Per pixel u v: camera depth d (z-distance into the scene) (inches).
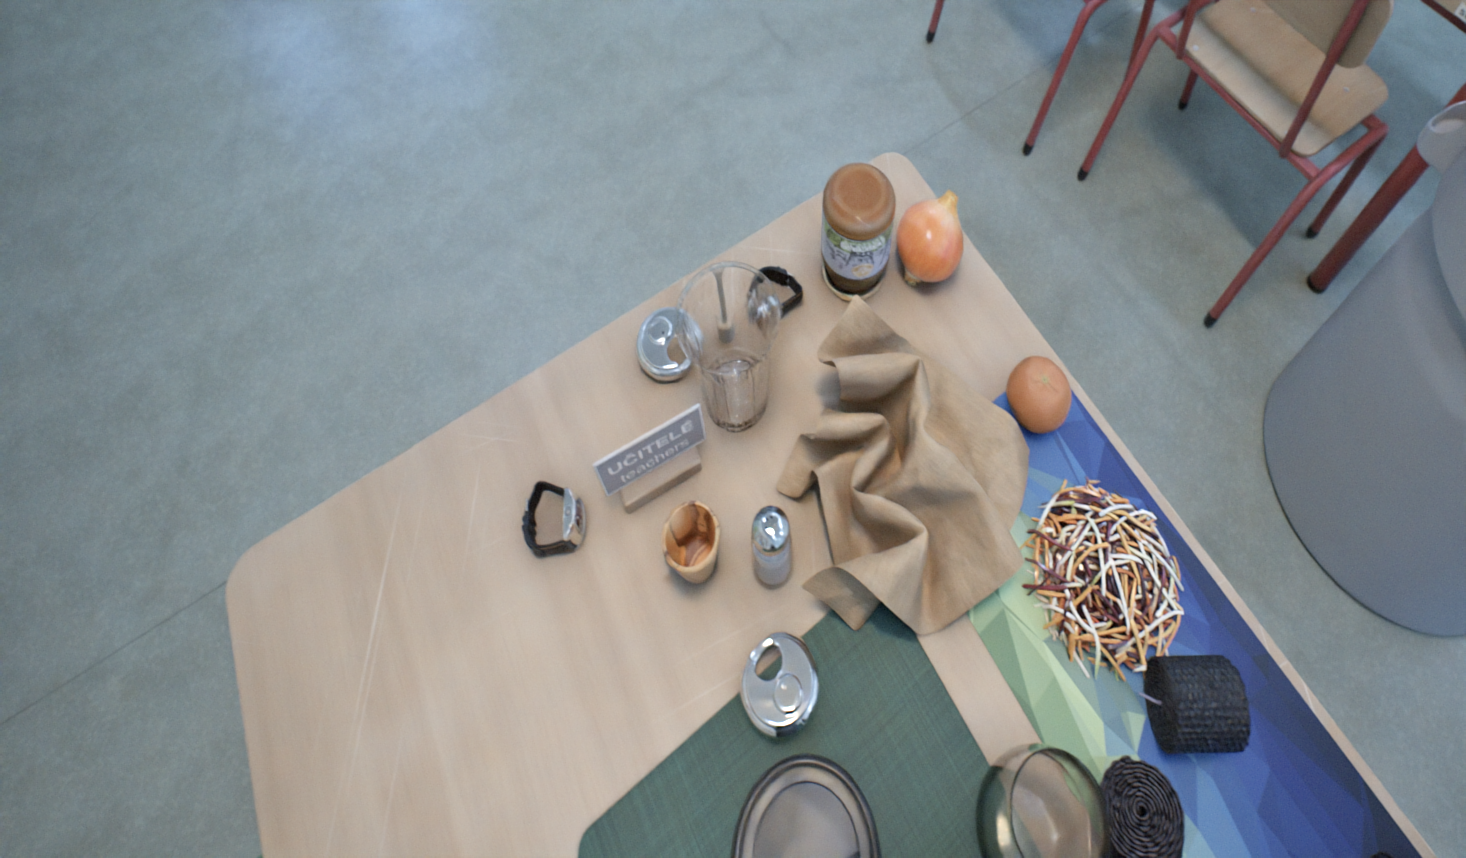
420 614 27.00
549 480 29.49
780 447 30.34
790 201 71.82
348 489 29.16
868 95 78.84
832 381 31.81
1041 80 80.42
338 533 28.33
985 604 27.53
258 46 80.55
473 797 24.34
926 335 32.98
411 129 75.28
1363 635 53.80
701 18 84.12
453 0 84.74
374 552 28.02
